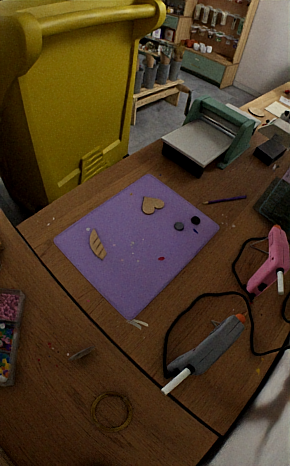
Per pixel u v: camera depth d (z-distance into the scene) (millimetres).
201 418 391
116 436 358
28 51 602
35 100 894
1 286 500
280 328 515
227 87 3398
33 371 409
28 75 791
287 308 546
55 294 510
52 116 1029
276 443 256
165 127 2466
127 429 369
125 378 428
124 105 1448
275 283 585
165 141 765
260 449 272
